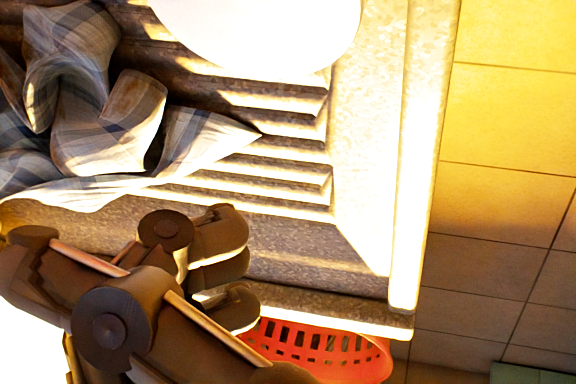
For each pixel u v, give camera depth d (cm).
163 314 11.0
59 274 11.2
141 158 38.1
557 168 145.2
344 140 38.8
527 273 182.2
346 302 53.9
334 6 23.9
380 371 151.0
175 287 11.8
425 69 31.4
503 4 114.4
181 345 10.8
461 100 134.8
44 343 91.5
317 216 46.1
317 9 24.2
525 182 151.3
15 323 84.1
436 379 244.0
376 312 53.3
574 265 174.2
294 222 47.3
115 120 35.8
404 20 30.9
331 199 44.0
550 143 139.4
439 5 28.3
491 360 233.0
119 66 38.1
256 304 17.3
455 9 28.4
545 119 134.2
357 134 38.1
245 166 43.0
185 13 25.7
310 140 39.8
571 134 136.0
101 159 36.6
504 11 115.5
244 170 43.4
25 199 53.2
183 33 26.6
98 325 10.8
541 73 124.8
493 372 228.9
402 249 44.8
